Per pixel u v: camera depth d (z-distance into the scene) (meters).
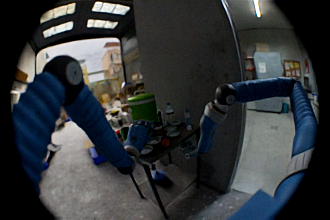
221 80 0.716
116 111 5.193
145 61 1.248
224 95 0.342
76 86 0.174
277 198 0.073
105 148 0.303
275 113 2.314
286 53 1.691
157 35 0.998
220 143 0.850
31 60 3.069
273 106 2.322
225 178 0.873
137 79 8.327
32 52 2.966
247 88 0.323
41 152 0.083
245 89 0.325
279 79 0.295
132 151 0.483
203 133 0.411
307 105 0.142
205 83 0.816
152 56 1.141
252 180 0.890
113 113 5.054
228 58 0.627
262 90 0.311
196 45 0.761
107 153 0.315
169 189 0.929
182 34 0.807
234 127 0.731
